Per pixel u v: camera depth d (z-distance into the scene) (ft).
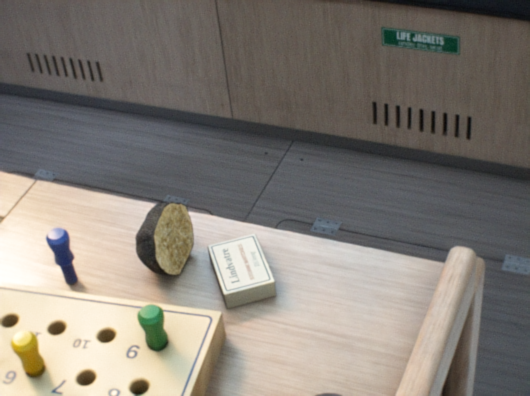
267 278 2.085
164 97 6.725
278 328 2.034
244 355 1.984
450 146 6.009
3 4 6.748
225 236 2.280
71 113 7.041
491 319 5.064
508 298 5.169
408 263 2.147
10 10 6.760
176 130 6.728
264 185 6.150
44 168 6.537
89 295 2.056
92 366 1.896
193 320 1.969
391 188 6.001
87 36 6.630
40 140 6.808
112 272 2.221
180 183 6.253
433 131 6.017
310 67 6.043
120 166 6.464
